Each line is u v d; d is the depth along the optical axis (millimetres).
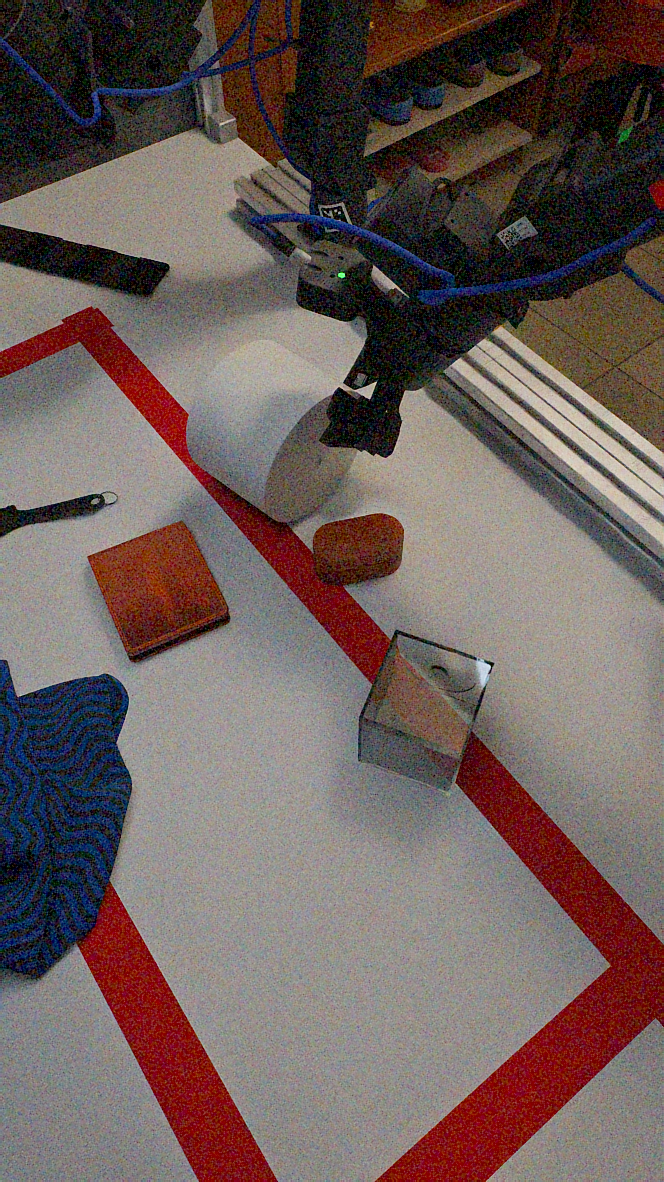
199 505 787
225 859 607
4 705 661
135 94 664
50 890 575
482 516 772
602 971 562
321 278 587
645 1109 520
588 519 768
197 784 638
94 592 736
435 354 597
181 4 654
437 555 750
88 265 977
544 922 579
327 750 651
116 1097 529
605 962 565
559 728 657
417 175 530
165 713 671
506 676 682
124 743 658
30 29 608
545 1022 546
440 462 809
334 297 594
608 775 635
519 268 506
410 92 2156
